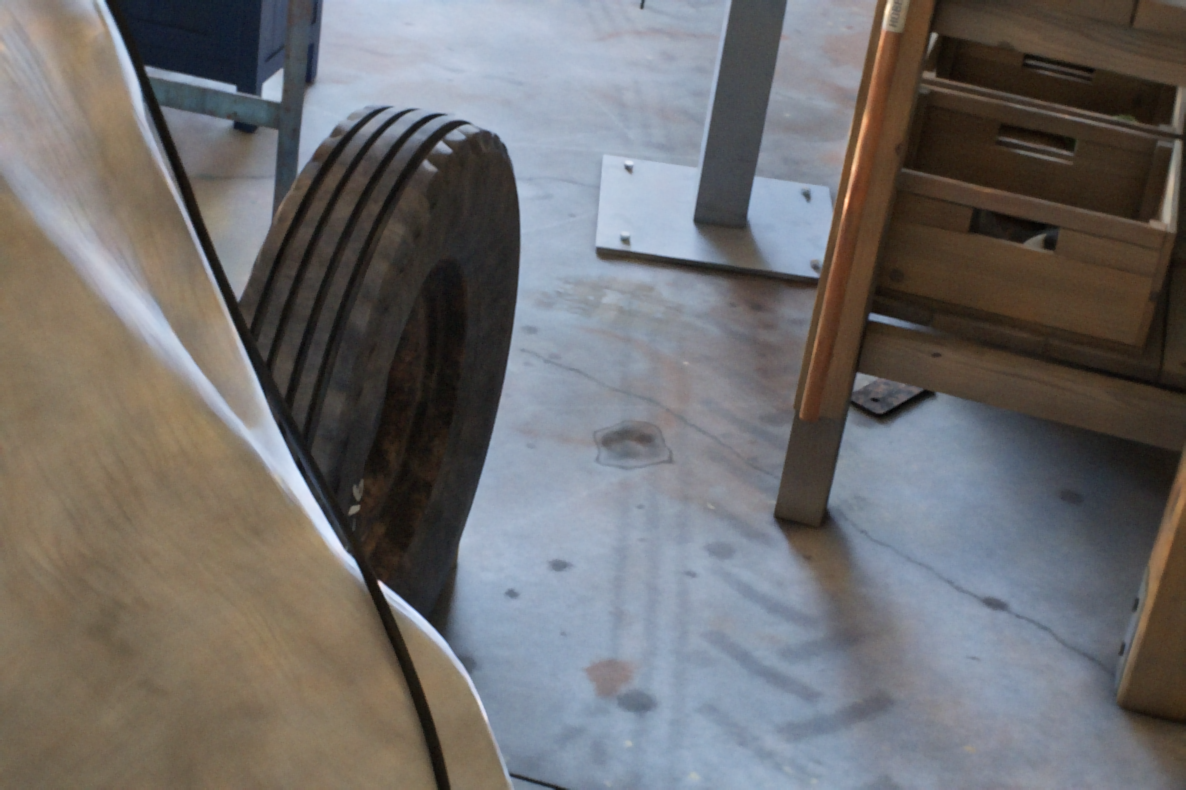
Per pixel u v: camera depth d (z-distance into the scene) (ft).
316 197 7.510
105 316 2.835
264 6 13.488
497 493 10.373
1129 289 9.914
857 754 8.947
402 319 7.523
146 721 2.822
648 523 10.325
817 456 10.343
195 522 2.858
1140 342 10.006
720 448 11.071
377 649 3.028
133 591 2.799
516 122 14.666
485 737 3.152
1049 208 9.849
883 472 11.089
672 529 10.307
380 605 3.039
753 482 10.811
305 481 7.267
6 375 2.710
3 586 2.705
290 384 7.264
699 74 16.036
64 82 3.089
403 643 3.030
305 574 2.997
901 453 11.296
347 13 16.131
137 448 2.814
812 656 9.531
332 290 7.317
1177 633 9.271
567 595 9.684
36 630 2.738
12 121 2.887
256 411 3.319
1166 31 9.043
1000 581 10.310
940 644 9.759
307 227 7.433
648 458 10.876
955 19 9.350
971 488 11.071
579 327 12.064
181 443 2.881
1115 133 10.892
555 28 16.496
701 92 15.700
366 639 3.023
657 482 10.678
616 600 9.704
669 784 8.599
